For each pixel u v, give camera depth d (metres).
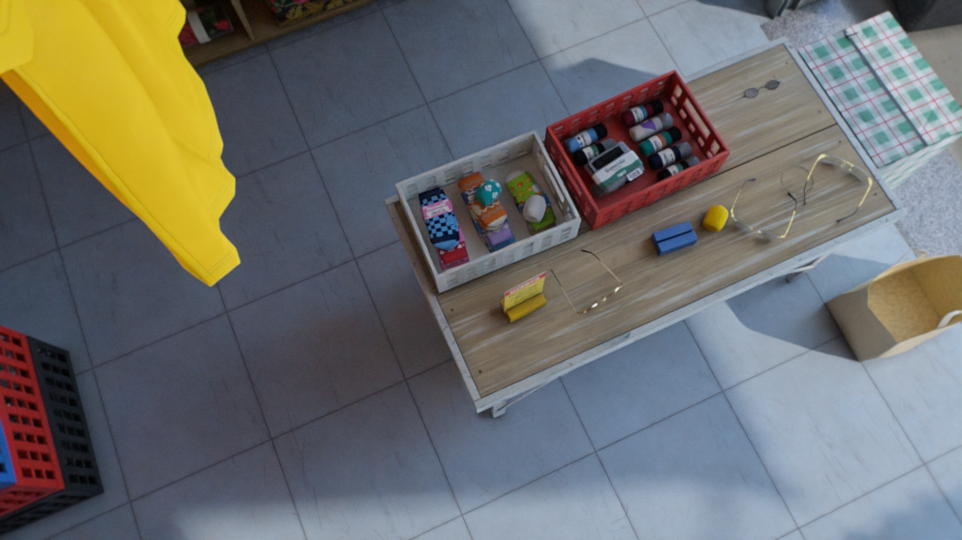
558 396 2.284
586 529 2.160
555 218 1.839
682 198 1.885
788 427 2.251
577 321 1.783
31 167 2.541
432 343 2.339
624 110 1.949
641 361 2.318
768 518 2.168
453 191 1.883
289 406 2.277
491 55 2.677
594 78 2.645
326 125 2.588
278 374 2.309
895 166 1.998
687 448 2.233
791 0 2.700
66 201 2.500
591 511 2.176
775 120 1.955
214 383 2.301
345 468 2.218
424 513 2.176
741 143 1.934
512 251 1.766
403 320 2.363
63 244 2.450
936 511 2.172
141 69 0.543
